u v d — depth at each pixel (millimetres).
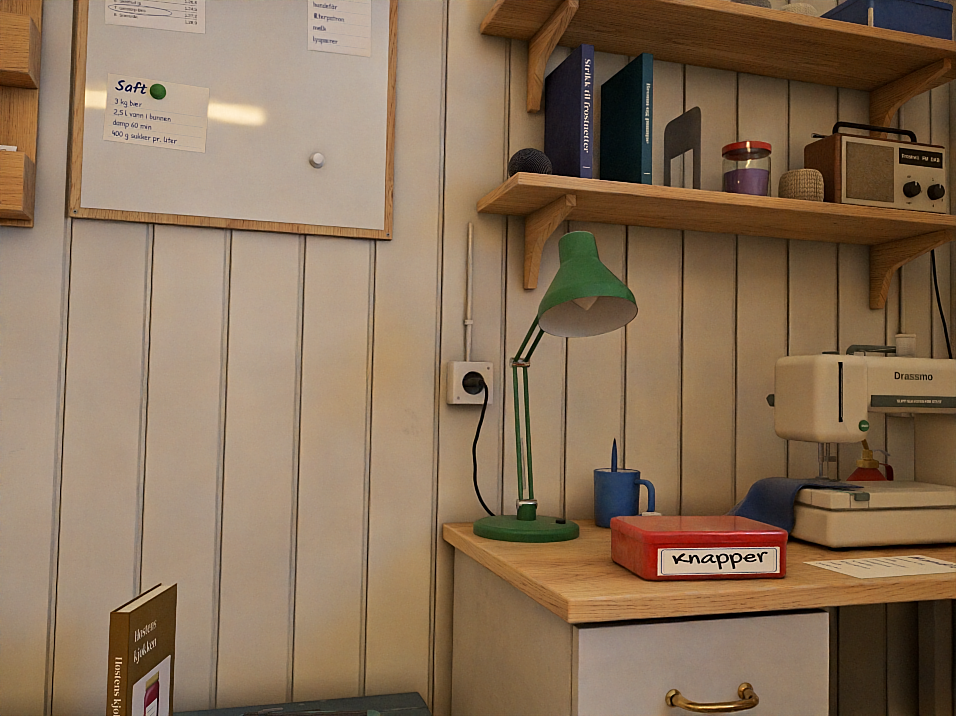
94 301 1304
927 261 1772
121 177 1310
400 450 1434
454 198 1478
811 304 1684
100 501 1296
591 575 1045
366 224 1418
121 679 1013
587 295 1088
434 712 1433
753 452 1633
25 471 1268
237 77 1366
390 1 1446
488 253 1492
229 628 1343
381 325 1432
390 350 1435
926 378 1313
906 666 1717
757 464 1634
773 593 998
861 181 1516
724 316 1626
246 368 1366
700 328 1610
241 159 1363
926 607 1681
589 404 1537
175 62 1339
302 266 1402
